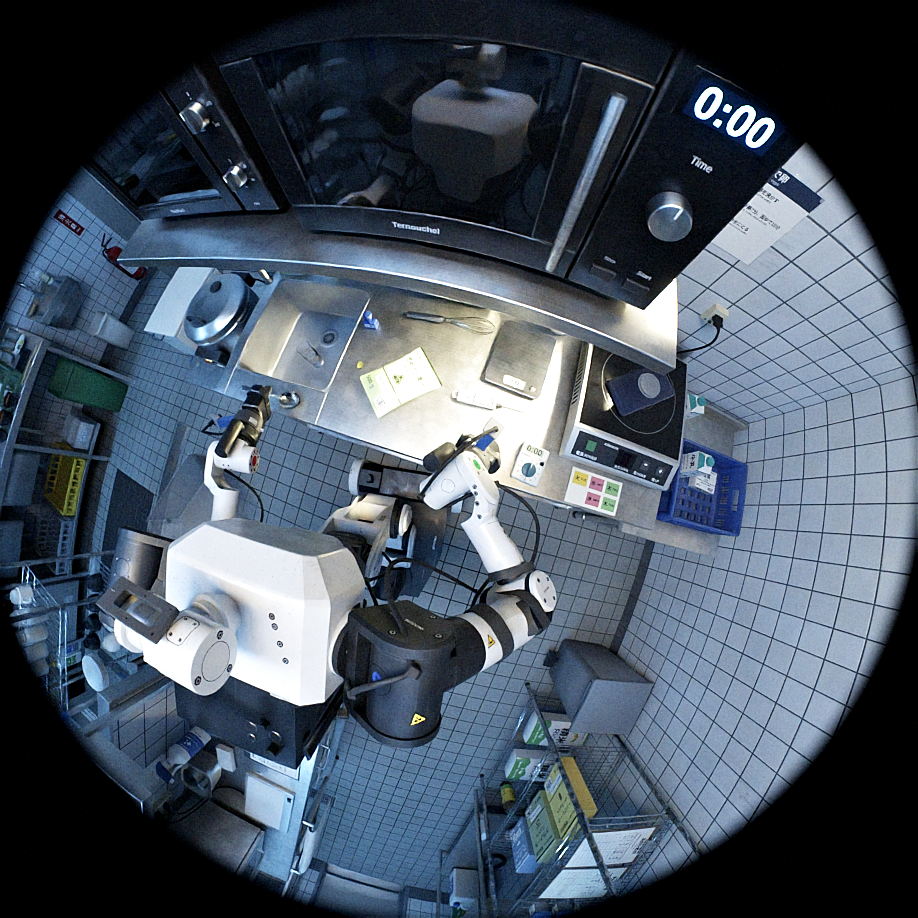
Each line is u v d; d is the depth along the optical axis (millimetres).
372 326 860
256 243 354
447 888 1176
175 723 613
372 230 325
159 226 376
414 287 359
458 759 1415
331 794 1346
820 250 300
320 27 94
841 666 366
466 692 1493
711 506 1034
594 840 478
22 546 1191
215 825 531
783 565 677
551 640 1537
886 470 396
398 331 874
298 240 352
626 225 216
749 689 601
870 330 346
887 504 379
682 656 970
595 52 89
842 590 445
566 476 816
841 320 383
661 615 1224
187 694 247
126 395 1753
